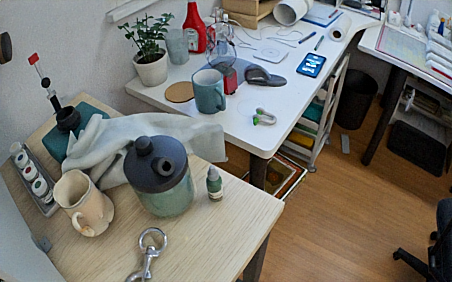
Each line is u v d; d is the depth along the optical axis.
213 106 0.703
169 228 0.416
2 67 0.452
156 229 0.399
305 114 1.351
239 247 0.392
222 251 0.388
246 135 0.671
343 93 1.559
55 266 0.359
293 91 0.780
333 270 1.132
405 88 1.523
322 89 1.111
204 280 0.358
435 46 1.054
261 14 1.027
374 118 1.793
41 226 0.409
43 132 0.580
